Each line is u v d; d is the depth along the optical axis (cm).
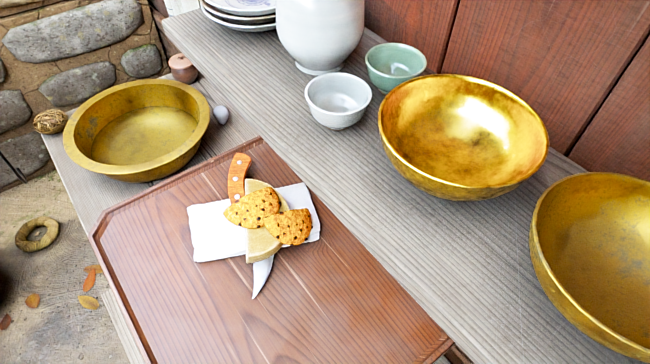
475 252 35.0
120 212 68.7
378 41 56.2
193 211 67.8
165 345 54.8
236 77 50.6
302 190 70.8
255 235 61.1
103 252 63.6
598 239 34.5
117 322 84.1
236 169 71.2
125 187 100.6
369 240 36.4
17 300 133.6
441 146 42.3
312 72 50.8
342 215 38.7
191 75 124.2
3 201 159.4
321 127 44.9
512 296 32.5
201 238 64.3
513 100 39.5
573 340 30.3
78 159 91.8
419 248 35.2
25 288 136.4
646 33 39.5
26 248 142.8
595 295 32.0
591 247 34.4
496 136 41.1
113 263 62.6
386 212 37.6
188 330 56.2
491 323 31.1
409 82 40.6
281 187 71.5
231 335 55.8
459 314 31.5
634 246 33.8
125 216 68.2
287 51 49.3
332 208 39.9
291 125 45.1
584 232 34.7
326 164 41.4
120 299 58.1
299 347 54.9
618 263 33.7
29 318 129.9
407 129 42.1
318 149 42.7
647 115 42.2
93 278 138.5
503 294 32.6
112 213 68.2
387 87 46.0
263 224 61.5
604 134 46.6
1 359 121.8
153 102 113.1
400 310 58.3
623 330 29.8
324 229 67.0
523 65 51.1
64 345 124.7
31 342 125.1
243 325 56.7
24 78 141.8
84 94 156.2
